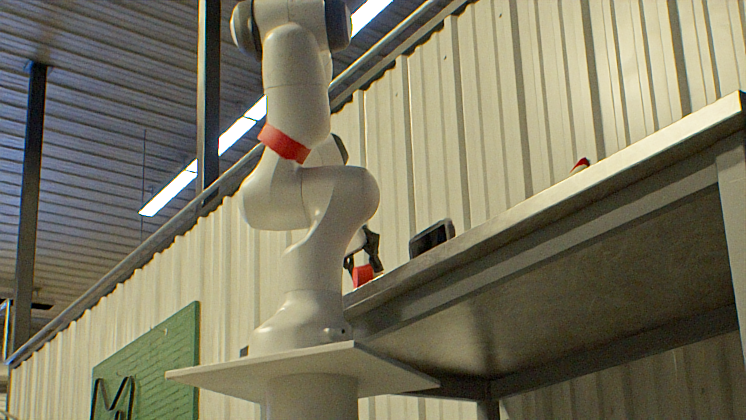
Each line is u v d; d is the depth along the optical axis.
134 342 4.449
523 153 2.429
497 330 1.859
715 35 2.005
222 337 3.730
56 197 9.224
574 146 2.301
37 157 6.782
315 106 1.570
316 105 1.572
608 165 1.182
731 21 1.968
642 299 1.725
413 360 2.050
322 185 1.579
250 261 3.663
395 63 2.995
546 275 1.543
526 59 2.492
